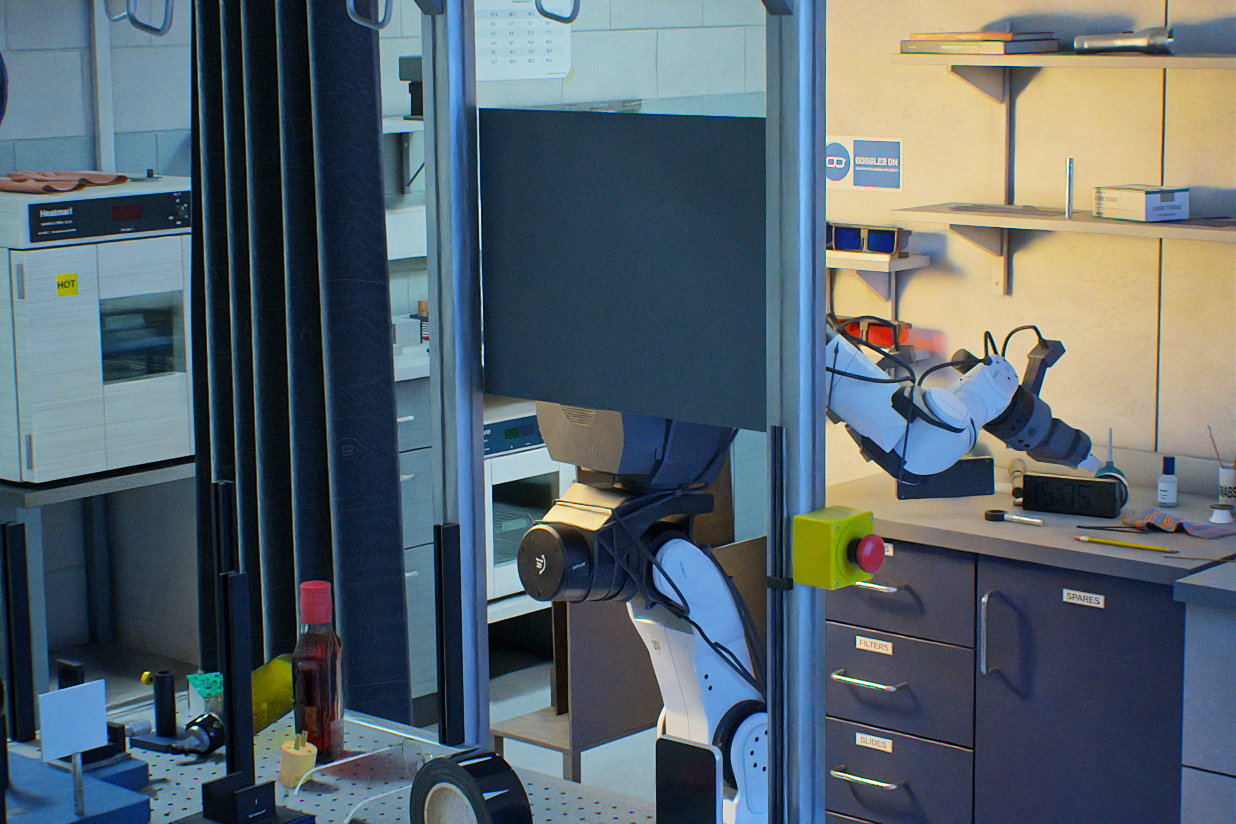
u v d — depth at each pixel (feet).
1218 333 14.044
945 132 15.081
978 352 15.131
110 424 17.511
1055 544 12.971
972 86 14.502
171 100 20.178
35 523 17.181
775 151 8.424
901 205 15.365
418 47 22.093
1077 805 13.153
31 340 16.958
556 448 12.470
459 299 9.566
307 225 11.002
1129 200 13.706
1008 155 14.807
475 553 9.777
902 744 13.869
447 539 9.529
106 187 17.746
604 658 15.263
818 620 8.699
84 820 8.586
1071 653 13.054
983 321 15.078
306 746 9.251
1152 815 12.856
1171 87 14.038
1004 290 14.896
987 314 15.052
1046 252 14.721
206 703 9.894
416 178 22.235
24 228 16.841
